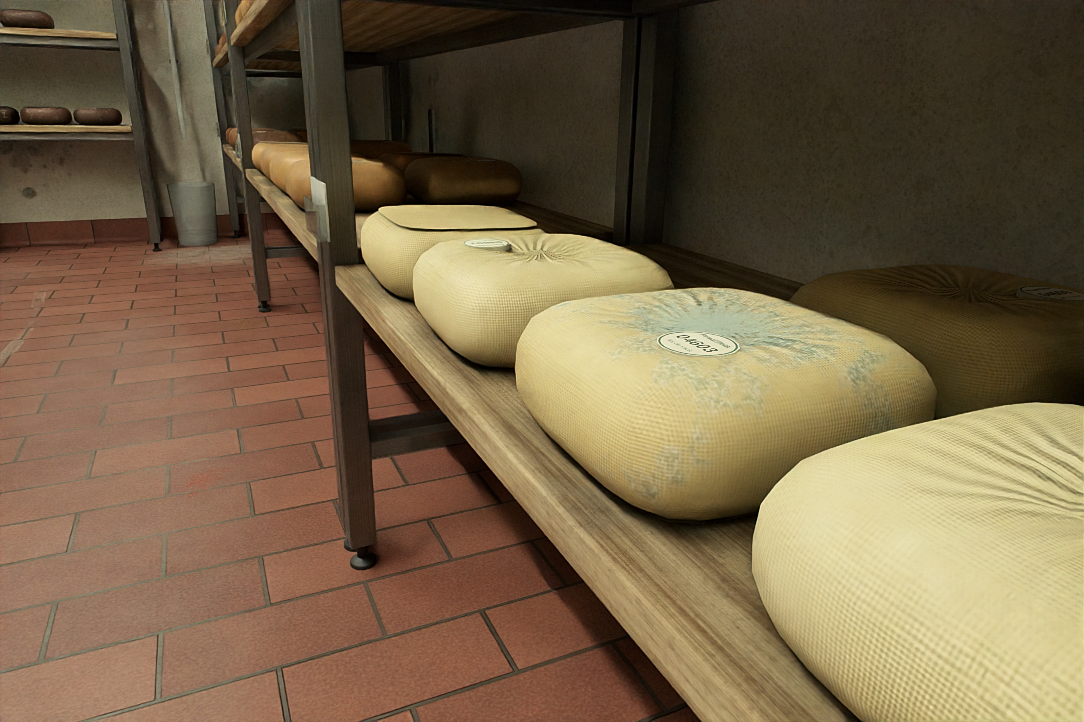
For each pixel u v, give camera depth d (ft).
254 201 6.765
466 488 3.895
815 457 0.793
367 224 2.387
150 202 9.707
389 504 3.724
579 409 1.069
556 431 1.153
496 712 2.454
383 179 3.966
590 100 3.960
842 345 1.094
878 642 0.610
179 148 10.566
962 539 0.606
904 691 0.588
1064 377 1.227
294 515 3.608
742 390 0.964
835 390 1.008
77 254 9.634
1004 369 1.210
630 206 3.378
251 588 3.058
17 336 6.254
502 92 5.036
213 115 10.620
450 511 3.670
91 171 10.196
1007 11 1.927
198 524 3.515
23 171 9.866
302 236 3.444
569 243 1.919
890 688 0.602
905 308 1.363
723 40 2.939
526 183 4.861
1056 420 0.838
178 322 6.739
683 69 3.196
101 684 2.540
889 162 2.310
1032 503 0.664
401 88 7.341
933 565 0.597
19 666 2.614
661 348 1.068
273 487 3.868
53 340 6.167
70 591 3.018
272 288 8.048
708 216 3.166
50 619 2.853
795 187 2.685
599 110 3.887
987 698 0.525
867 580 0.628
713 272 2.695
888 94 2.283
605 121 3.845
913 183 2.242
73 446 4.284
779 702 0.732
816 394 0.994
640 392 0.977
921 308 1.345
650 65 3.056
